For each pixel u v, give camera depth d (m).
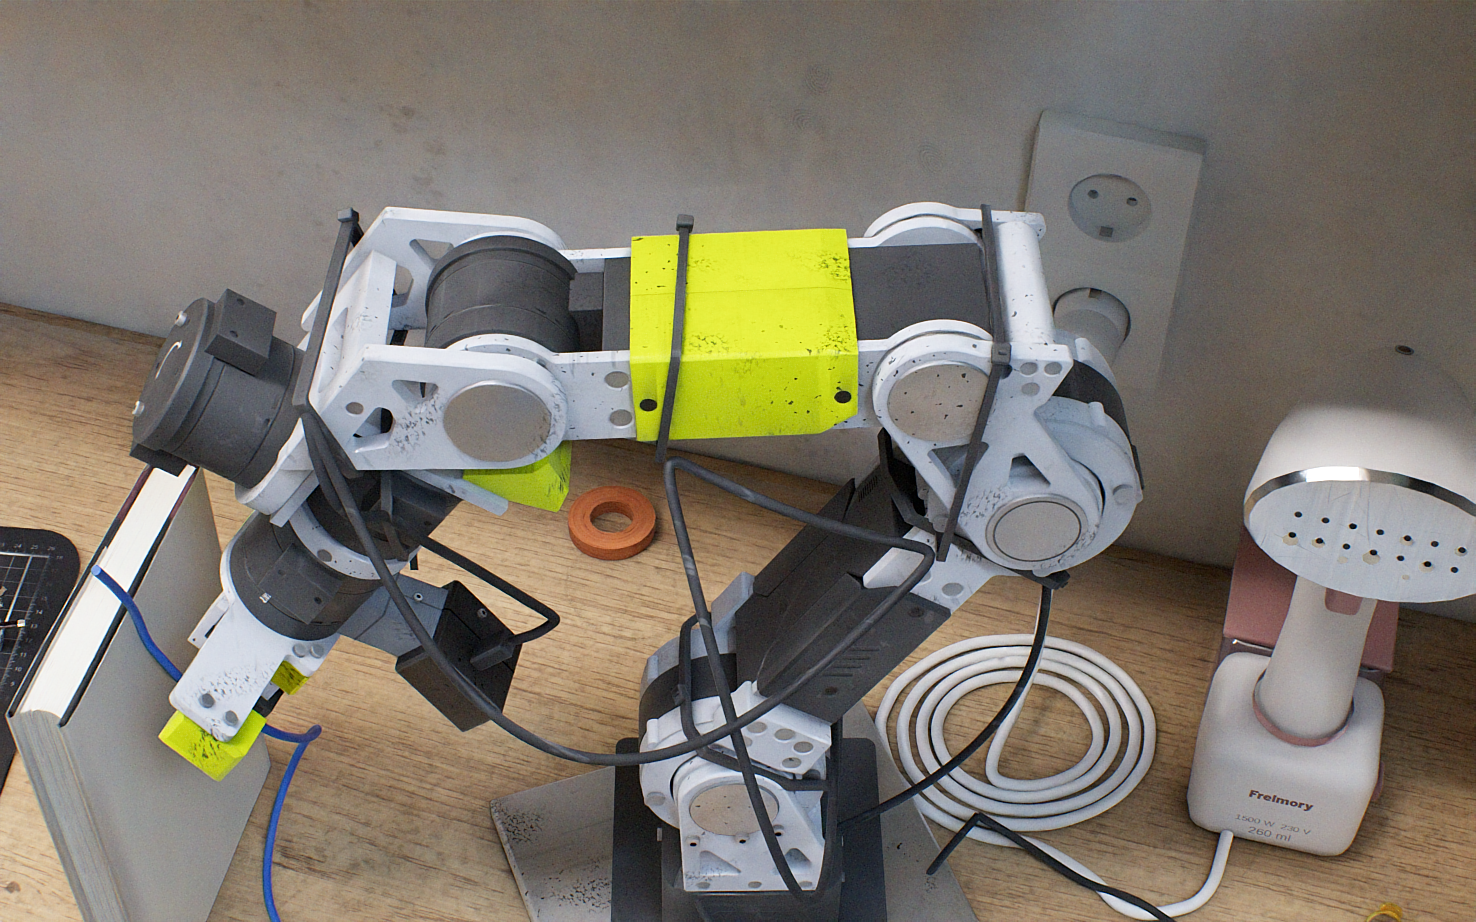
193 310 0.762
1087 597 1.164
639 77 1.068
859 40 1.016
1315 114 0.972
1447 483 0.836
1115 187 1.026
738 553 1.182
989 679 1.116
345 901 1.018
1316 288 1.039
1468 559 0.851
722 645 0.899
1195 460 1.139
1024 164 1.039
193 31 1.127
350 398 0.717
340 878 1.027
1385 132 0.967
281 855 1.035
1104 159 1.006
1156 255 1.036
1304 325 1.057
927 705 1.103
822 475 1.226
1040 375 0.719
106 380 1.270
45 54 1.168
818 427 0.742
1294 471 0.850
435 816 1.054
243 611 0.822
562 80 1.082
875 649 0.830
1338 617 0.959
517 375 0.712
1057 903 1.025
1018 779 1.078
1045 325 0.726
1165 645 1.141
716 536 1.191
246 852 1.036
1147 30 0.967
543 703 1.106
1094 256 1.047
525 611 1.150
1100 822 1.059
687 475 1.223
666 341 0.724
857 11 1.005
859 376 0.730
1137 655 1.136
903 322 0.731
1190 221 1.017
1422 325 1.035
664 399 0.728
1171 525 1.176
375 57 1.105
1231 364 1.087
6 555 1.165
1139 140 0.996
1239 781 1.013
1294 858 1.045
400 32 1.089
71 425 1.242
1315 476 0.846
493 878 1.030
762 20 1.024
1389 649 1.049
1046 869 1.039
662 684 0.899
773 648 0.852
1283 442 0.872
